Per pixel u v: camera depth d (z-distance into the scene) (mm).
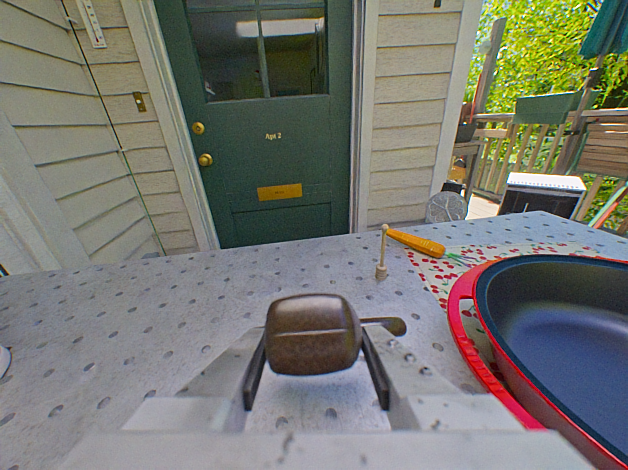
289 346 60
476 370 187
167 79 1033
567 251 451
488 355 276
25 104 712
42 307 415
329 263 475
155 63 952
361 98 1108
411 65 1089
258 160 1291
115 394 267
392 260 468
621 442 195
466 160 3142
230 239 1482
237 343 80
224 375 62
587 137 1844
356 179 1302
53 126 799
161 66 990
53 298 437
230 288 425
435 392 53
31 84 731
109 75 975
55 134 800
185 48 1042
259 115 1195
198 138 1207
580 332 289
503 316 305
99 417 246
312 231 1542
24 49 733
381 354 69
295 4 1035
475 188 3052
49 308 411
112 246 998
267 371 278
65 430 237
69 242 773
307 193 1410
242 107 1170
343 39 1097
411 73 1101
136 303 407
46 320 385
